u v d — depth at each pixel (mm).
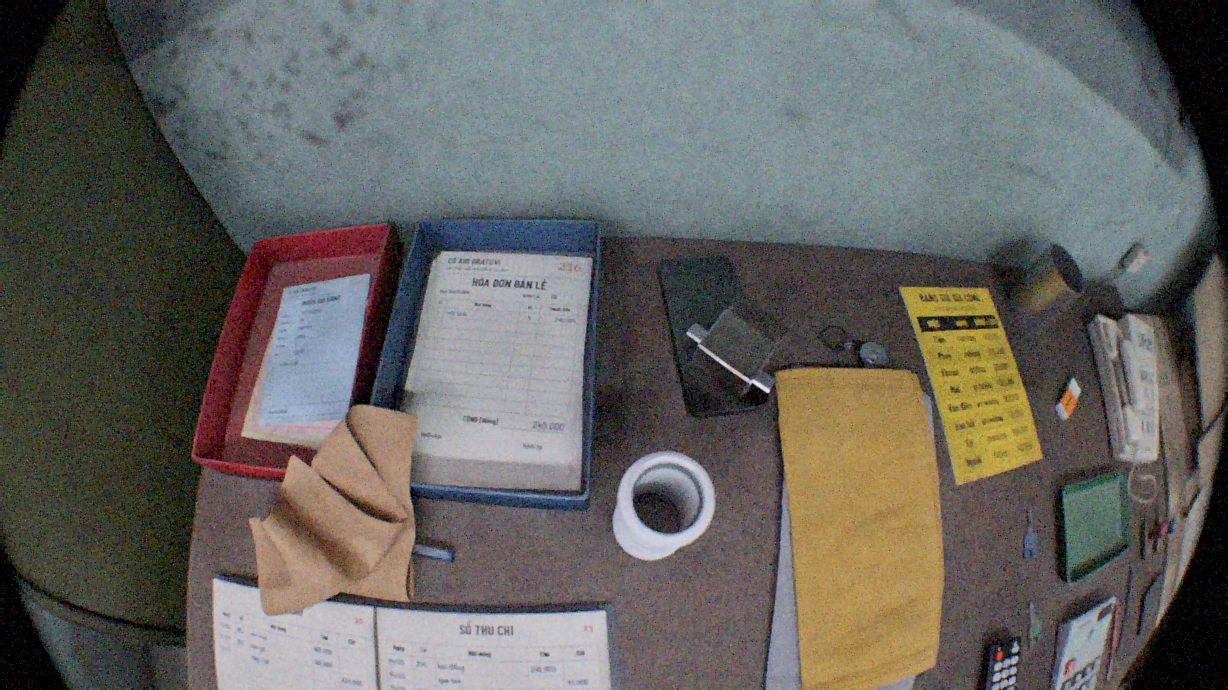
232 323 389
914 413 377
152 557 288
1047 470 354
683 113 354
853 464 357
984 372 409
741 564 336
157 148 302
